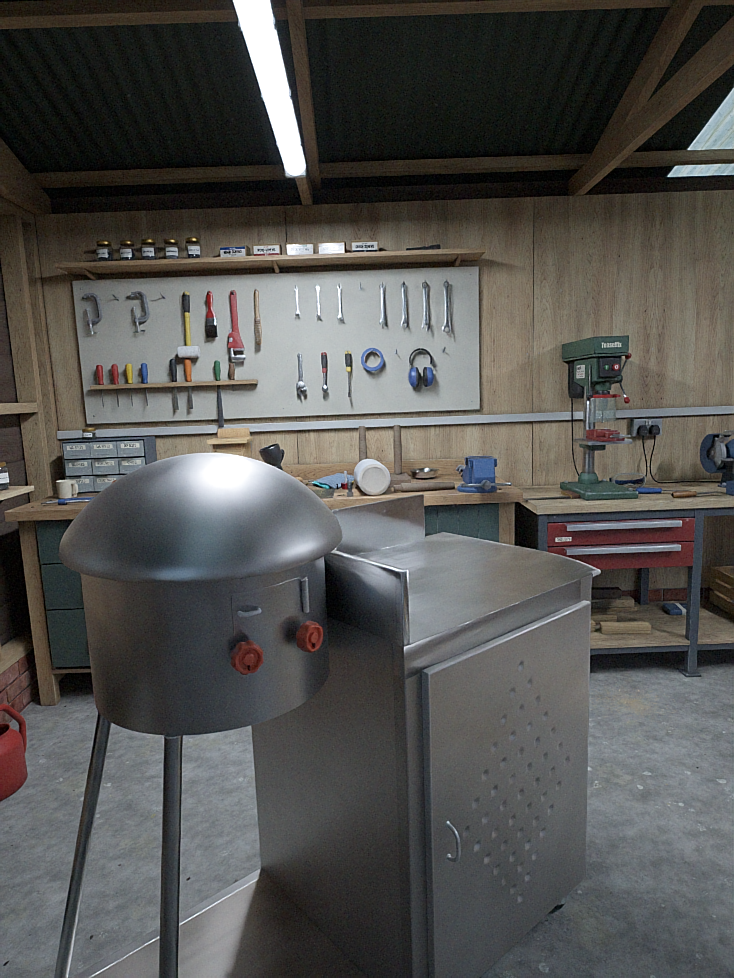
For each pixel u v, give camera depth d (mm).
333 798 1335
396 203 3119
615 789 2123
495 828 1304
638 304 3209
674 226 3152
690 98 2098
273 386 3221
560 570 1515
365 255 2964
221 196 3199
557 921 1608
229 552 926
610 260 3174
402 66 2520
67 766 2378
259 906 1518
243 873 1810
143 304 3150
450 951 1241
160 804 2133
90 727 2657
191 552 914
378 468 2700
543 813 1414
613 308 3211
